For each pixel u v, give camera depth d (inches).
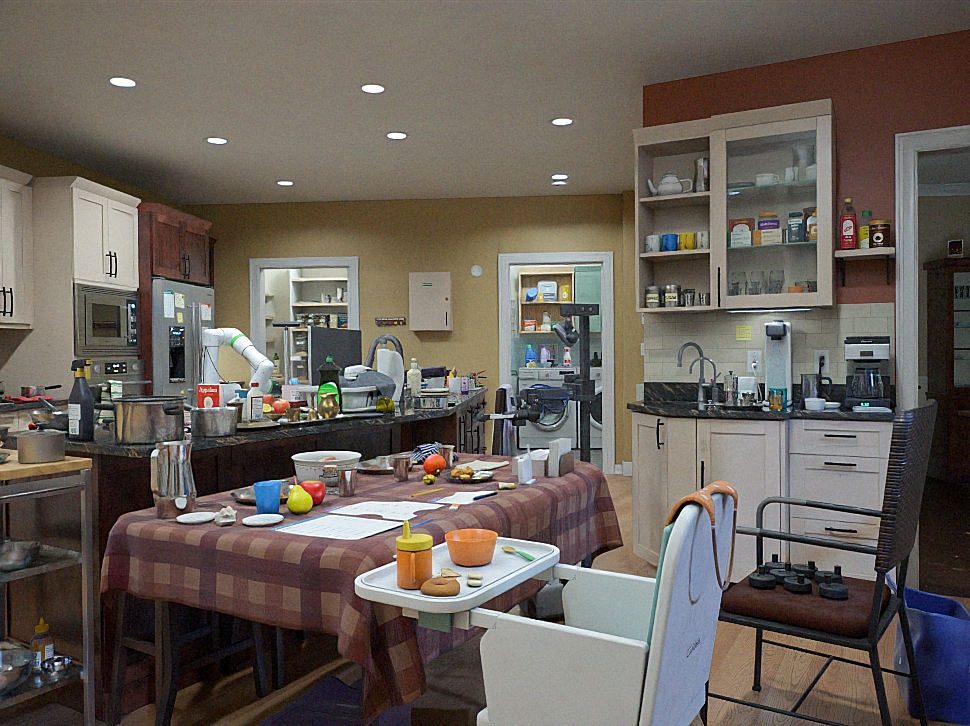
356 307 296.70
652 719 47.13
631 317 282.90
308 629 68.01
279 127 199.45
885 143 148.19
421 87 170.14
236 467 115.31
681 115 166.47
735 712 98.86
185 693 105.82
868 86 149.43
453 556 63.81
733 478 139.24
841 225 148.86
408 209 295.25
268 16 133.46
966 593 145.57
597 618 62.98
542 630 50.98
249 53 149.91
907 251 146.23
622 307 288.42
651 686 47.02
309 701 91.29
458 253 293.84
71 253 196.18
